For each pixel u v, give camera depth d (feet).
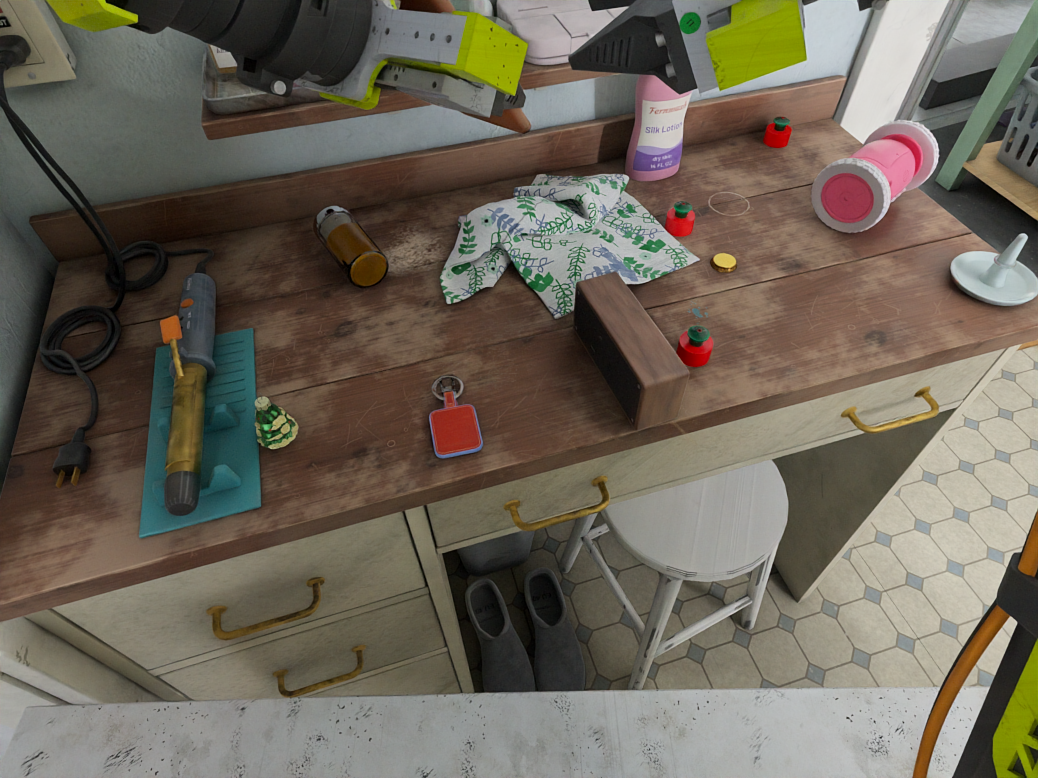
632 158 2.822
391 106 2.109
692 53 0.887
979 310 2.319
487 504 2.200
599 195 2.679
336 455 1.973
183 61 2.245
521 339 2.275
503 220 2.443
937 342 2.224
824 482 3.805
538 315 2.350
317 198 2.705
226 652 2.446
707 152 3.027
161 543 1.798
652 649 3.642
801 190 2.815
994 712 0.833
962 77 7.544
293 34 0.871
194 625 2.219
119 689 2.306
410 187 2.794
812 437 2.561
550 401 2.092
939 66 7.700
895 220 2.664
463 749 1.555
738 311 2.342
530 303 2.391
